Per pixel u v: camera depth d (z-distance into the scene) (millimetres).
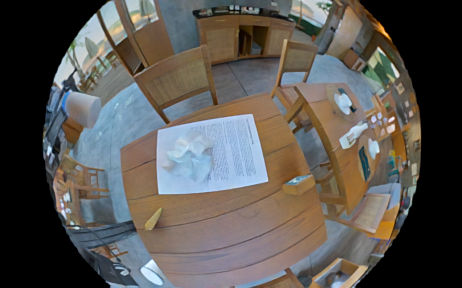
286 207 315
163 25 827
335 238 725
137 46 899
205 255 253
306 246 250
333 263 487
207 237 281
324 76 1682
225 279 207
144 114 1296
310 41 2561
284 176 349
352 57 1709
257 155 371
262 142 386
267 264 236
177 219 297
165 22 785
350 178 332
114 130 1222
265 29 1109
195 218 303
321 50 1932
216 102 774
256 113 423
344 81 1767
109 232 129
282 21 895
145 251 680
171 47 1275
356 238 587
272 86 1446
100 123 1284
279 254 250
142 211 292
